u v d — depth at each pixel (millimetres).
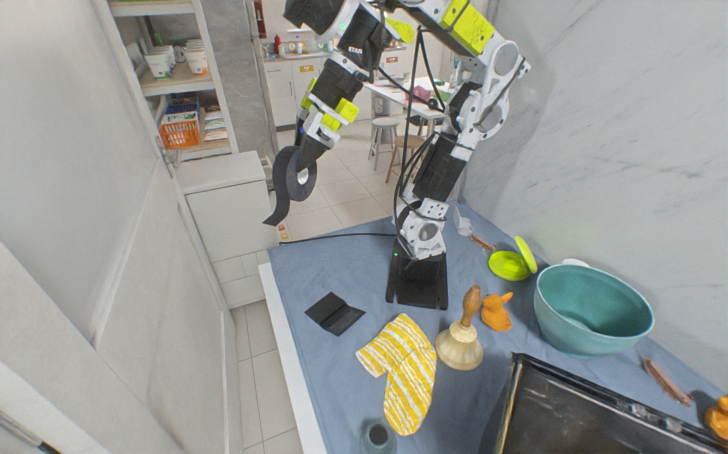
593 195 606
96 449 434
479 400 497
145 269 724
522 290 678
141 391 575
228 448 1048
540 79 647
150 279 739
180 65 1853
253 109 2516
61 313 418
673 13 443
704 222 467
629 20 490
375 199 2792
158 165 1028
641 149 517
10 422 354
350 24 409
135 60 1650
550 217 705
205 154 1655
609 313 567
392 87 3054
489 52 465
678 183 484
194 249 1299
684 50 442
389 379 521
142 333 633
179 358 840
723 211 446
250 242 1621
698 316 502
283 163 450
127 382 536
